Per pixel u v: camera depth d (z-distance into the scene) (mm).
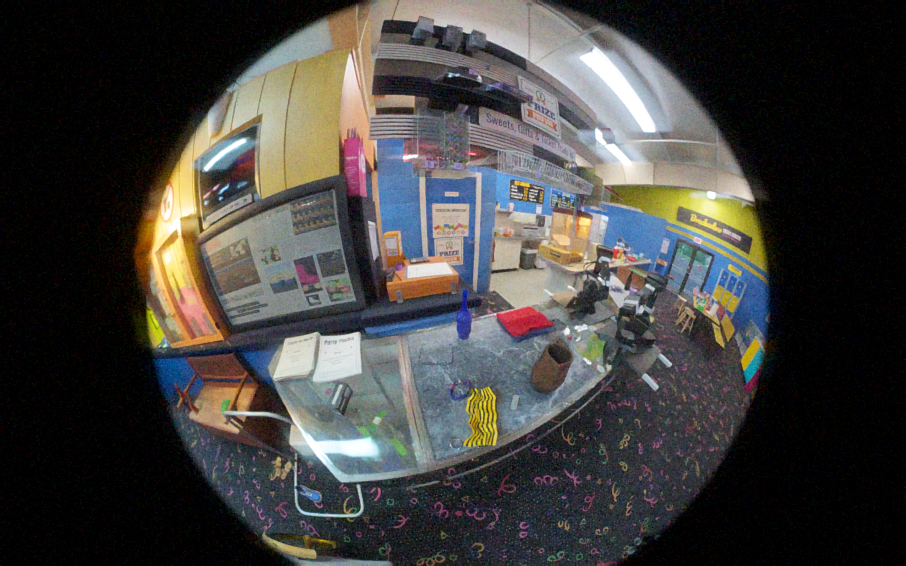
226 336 502
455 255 2700
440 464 350
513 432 440
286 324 722
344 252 715
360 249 779
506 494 695
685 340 1578
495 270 4150
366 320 805
